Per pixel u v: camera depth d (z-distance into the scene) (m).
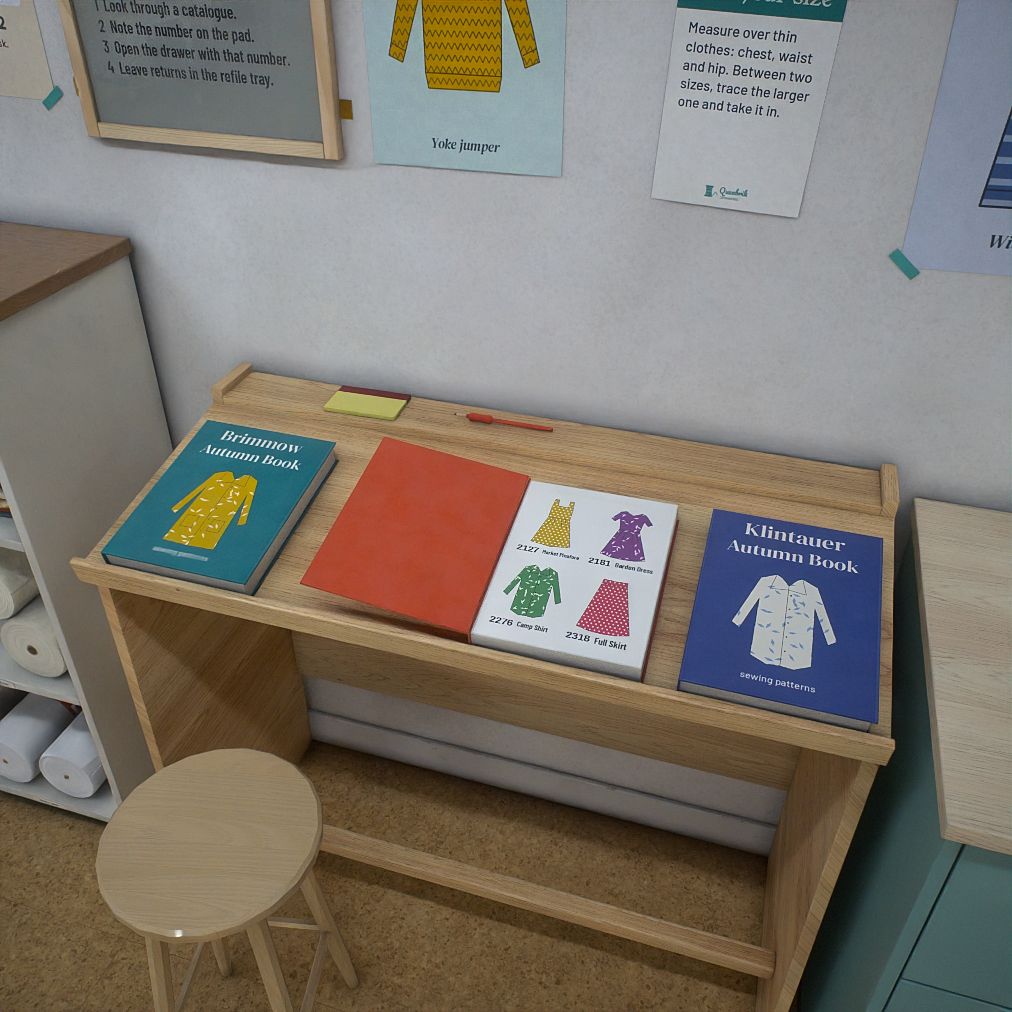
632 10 1.222
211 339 1.727
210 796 1.392
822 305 1.361
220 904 1.248
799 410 1.461
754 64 1.213
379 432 1.570
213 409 1.634
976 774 1.014
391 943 1.873
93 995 1.779
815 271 1.337
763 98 1.232
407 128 1.395
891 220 1.270
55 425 1.554
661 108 1.278
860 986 1.272
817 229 1.305
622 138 1.314
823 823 1.374
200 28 1.394
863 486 1.421
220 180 1.539
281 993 1.395
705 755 1.902
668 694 1.155
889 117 1.203
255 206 1.547
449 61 1.324
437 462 1.417
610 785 2.081
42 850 2.038
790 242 1.325
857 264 1.315
